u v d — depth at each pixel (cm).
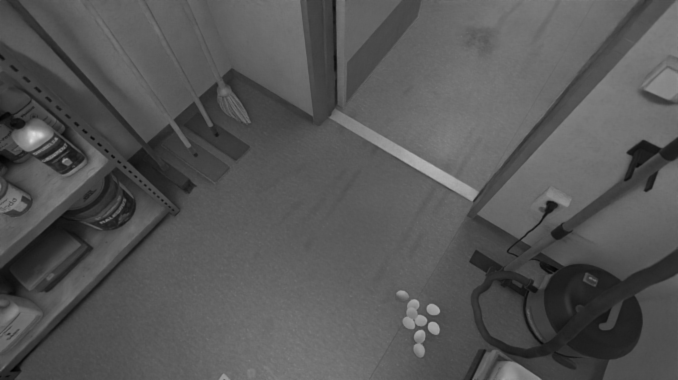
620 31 83.8
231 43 185.1
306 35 142.9
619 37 80.5
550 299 130.3
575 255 148.4
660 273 67.7
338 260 165.1
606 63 84.3
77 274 150.7
